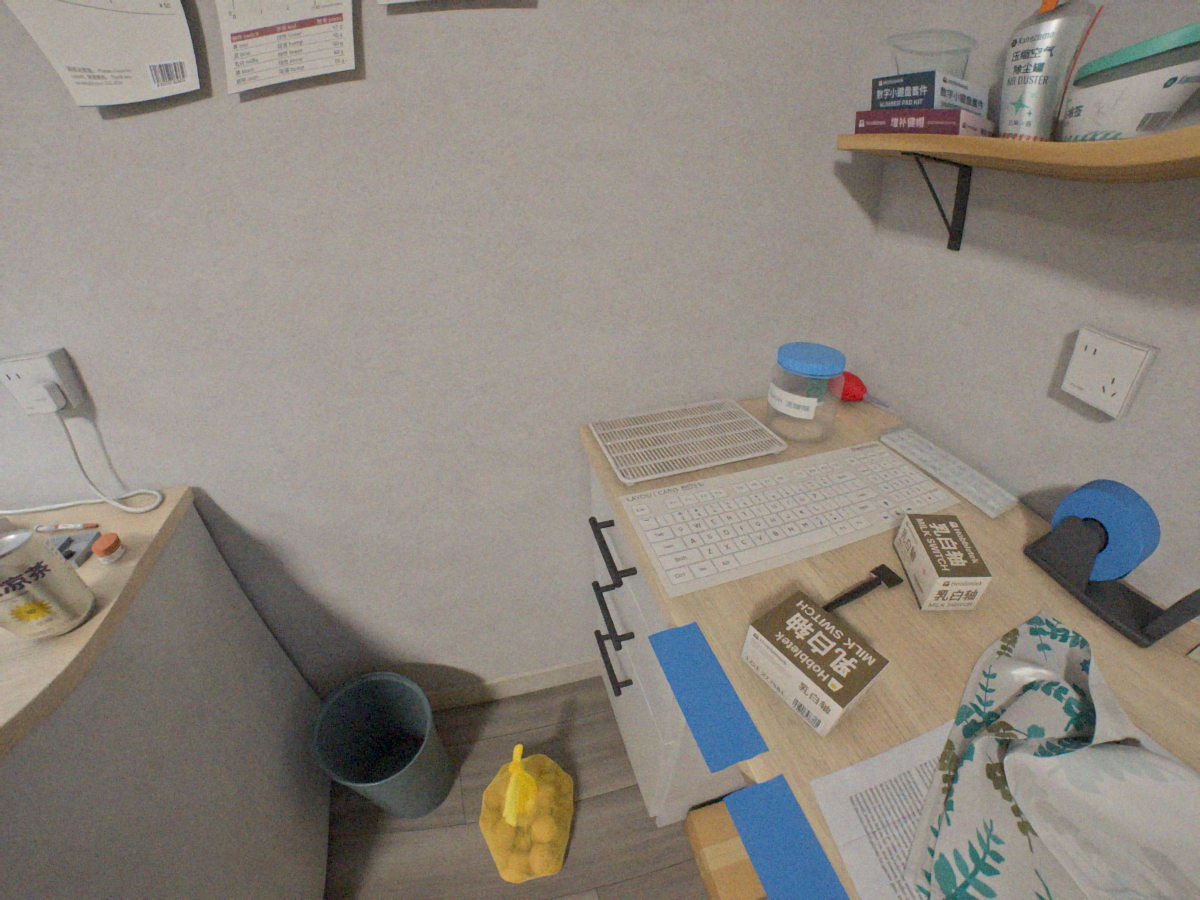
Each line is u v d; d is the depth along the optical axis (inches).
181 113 15.62
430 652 35.91
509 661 39.03
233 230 19.06
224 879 16.36
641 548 19.30
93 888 12.28
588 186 23.11
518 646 38.32
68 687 11.99
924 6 19.40
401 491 28.32
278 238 19.98
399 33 17.32
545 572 34.92
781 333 30.69
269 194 18.92
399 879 25.25
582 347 27.25
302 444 25.08
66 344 17.93
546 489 31.28
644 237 25.18
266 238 19.78
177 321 19.91
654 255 25.82
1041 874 7.47
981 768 9.20
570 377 27.94
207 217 18.32
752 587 17.12
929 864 7.79
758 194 25.69
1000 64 16.70
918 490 21.70
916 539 16.41
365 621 32.52
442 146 20.36
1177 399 12.91
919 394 27.85
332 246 20.97
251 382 22.64
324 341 22.94
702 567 18.16
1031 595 14.80
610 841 29.13
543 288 25.01
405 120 19.32
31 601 12.12
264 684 26.80
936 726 11.16
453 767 34.49
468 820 30.37
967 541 15.73
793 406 25.47
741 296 28.54
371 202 20.60
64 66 13.16
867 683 11.27
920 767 10.12
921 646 13.90
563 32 19.21
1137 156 9.89
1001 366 21.65
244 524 26.18
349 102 18.18
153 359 20.22
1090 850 7.75
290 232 20.04
